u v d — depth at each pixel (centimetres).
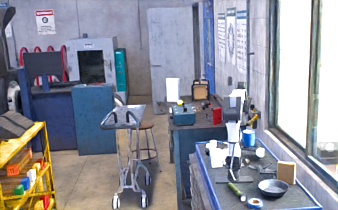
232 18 363.7
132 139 598.9
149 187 422.6
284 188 181.7
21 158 334.3
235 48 358.6
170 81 435.8
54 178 460.9
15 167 317.7
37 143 554.1
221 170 212.6
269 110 272.9
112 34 912.8
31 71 529.5
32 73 530.2
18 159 332.1
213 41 481.3
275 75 265.7
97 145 533.7
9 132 309.9
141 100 892.7
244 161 224.1
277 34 256.8
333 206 174.4
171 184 427.4
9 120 332.5
